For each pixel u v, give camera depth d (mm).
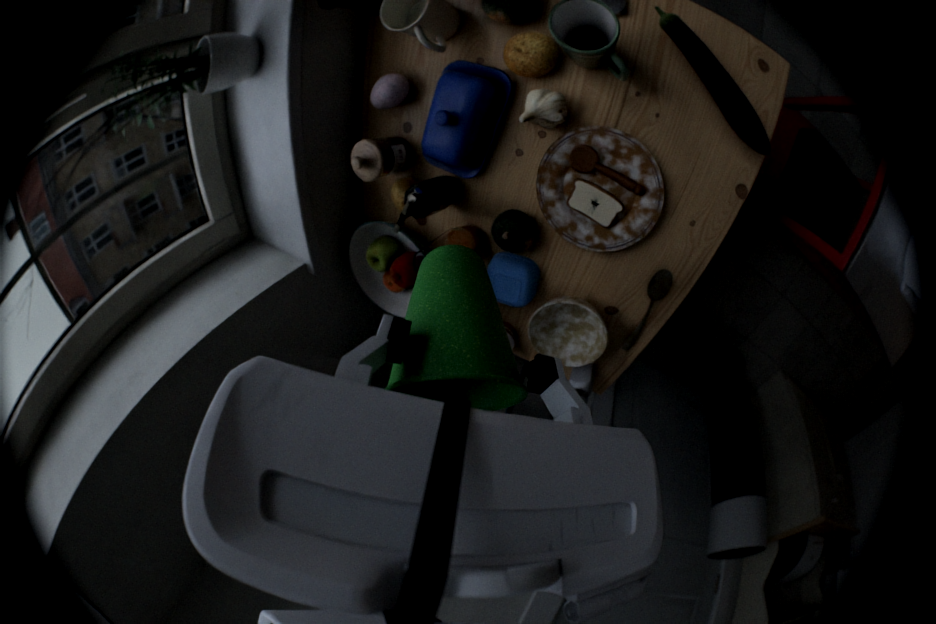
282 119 291
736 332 844
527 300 470
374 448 76
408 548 61
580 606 62
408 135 393
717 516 509
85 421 148
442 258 169
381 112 378
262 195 441
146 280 317
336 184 484
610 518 82
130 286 281
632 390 1087
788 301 593
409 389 174
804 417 503
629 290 393
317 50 247
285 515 55
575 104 257
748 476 492
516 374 138
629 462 100
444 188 380
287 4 133
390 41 271
